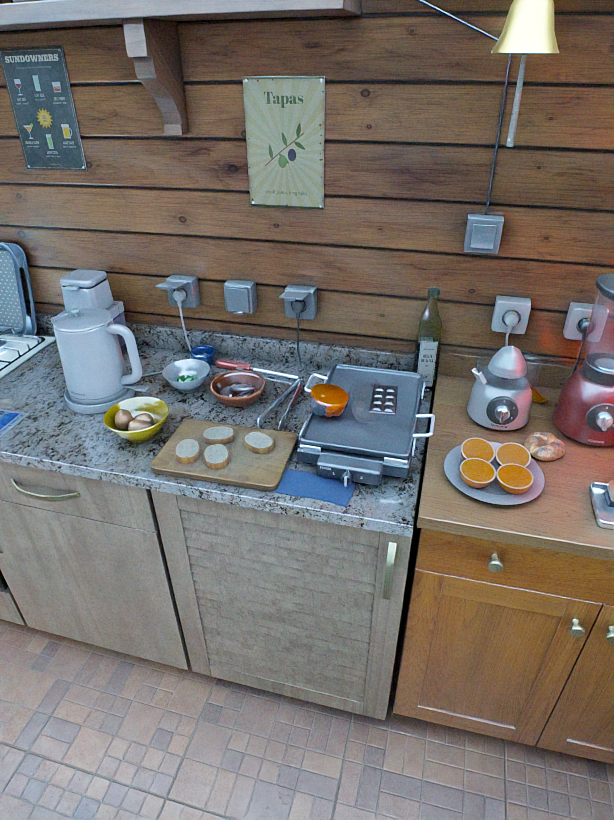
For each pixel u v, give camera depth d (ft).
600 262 4.240
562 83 3.704
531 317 4.615
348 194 4.466
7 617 5.910
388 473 3.861
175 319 5.564
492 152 4.027
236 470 3.946
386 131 4.140
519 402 4.143
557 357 4.763
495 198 4.192
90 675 5.775
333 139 4.273
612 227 4.085
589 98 3.692
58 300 5.821
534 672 4.291
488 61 3.731
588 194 4.008
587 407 3.971
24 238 5.509
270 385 5.052
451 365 4.969
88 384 4.564
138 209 5.016
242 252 4.982
